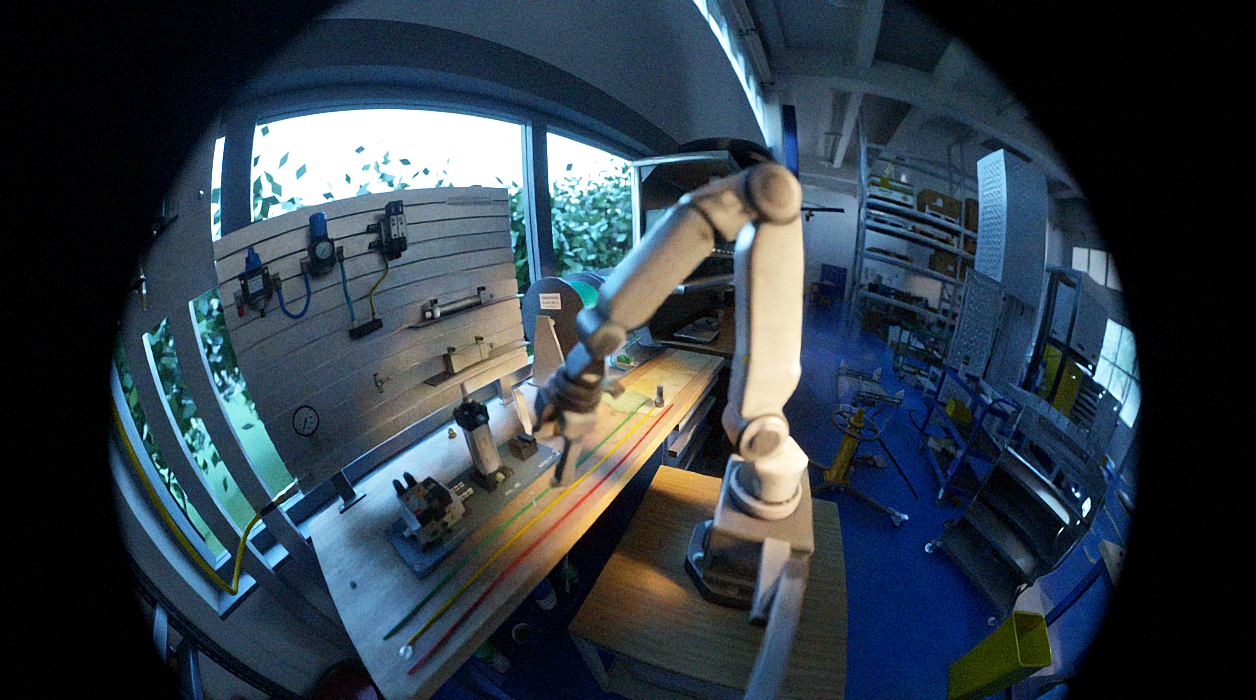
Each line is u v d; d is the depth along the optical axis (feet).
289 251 0.921
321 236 1.007
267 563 1.150
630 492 3.966
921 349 10.738
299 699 1.042
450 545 1.540
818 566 1.808
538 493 1.979
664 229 0.832
